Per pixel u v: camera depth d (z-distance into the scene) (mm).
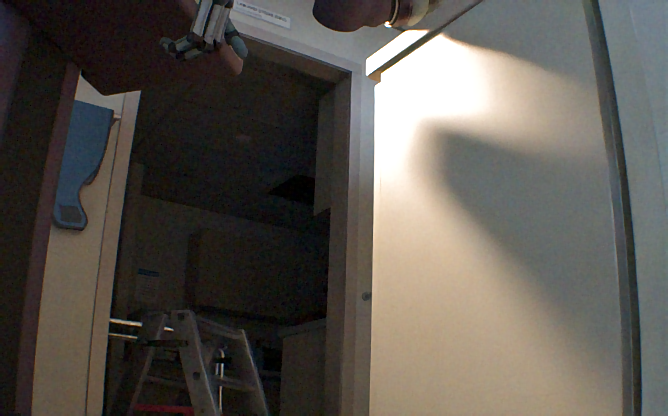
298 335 3511
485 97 848
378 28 3628
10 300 1032
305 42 3330
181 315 2605
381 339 925
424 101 957
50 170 1163
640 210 611
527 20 807
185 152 5313
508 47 828
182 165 5552
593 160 682
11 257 1044
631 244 654
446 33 944
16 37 1069
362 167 3310
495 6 864
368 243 3209
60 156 1195
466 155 858
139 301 5919
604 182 664
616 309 619
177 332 2562
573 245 683
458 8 923
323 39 3397
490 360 747
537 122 762
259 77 4237
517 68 808
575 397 635
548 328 687
